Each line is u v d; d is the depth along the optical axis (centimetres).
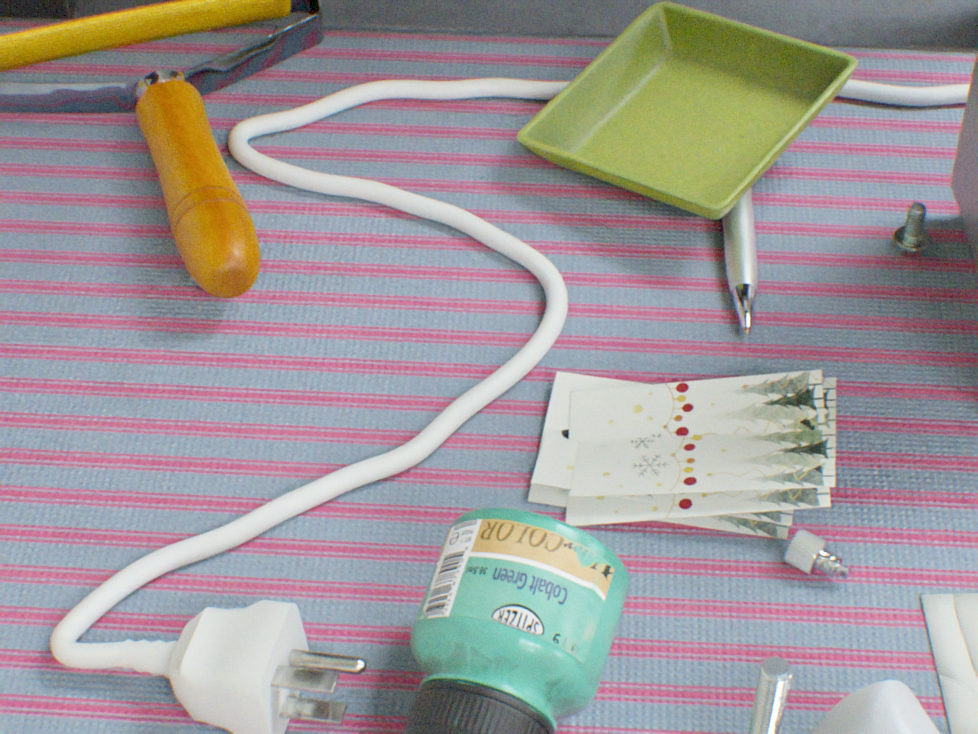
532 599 49.5
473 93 71.9
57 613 55.6
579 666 49.7
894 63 73.9
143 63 73.9
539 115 68.8
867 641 54.9
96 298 64.8
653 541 57.5
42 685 53.8
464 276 65.5
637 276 65.5
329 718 51.8
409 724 49.7
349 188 67.9
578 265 65.9
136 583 55.8
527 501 58.5
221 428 60.6
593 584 50.4
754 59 69.8
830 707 53.3
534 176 69.2
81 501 58.5
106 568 56.7
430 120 71.4
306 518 58.1
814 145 70.4
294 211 67.8
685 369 62.4
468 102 72.1
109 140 70.6
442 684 49.5
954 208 68.0
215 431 60.6
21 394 61.7
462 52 74.3
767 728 48.3
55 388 61.9
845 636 55.0
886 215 67.7
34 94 70.6
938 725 52.9
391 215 67.7
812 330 63.7
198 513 58.2
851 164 69.6
